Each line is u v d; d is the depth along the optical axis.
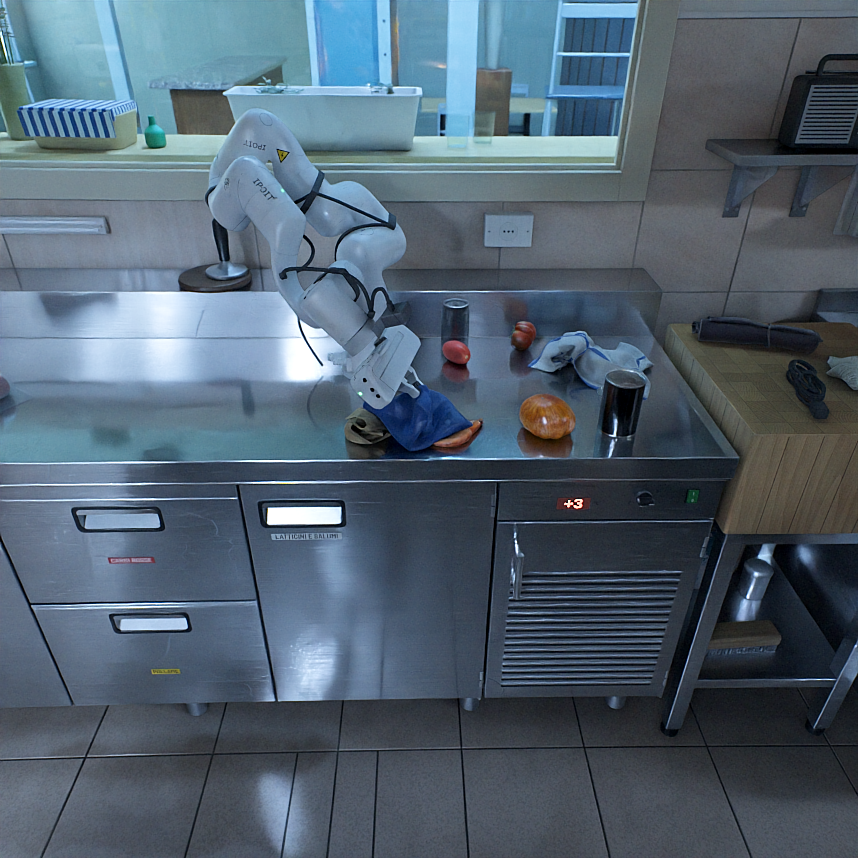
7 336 1.667
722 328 1.531
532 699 1.832
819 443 1.242
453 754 1.698
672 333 1.617
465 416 1.372
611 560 1.416
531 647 1.557
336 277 1.201
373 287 1.391
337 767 1.670
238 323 1.660
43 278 1.678
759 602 1.838
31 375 1.508
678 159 1.638
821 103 1.430
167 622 1.505
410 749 1.712
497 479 1.271
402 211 1.689
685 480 1.282
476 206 1.686
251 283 1.663
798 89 1.451
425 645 1.546
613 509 1.345
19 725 1.765
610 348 1.643
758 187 1.572
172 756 1.692
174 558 1.387
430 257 1.753
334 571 1.416
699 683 1.634
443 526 1.357
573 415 1.287
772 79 1.551
